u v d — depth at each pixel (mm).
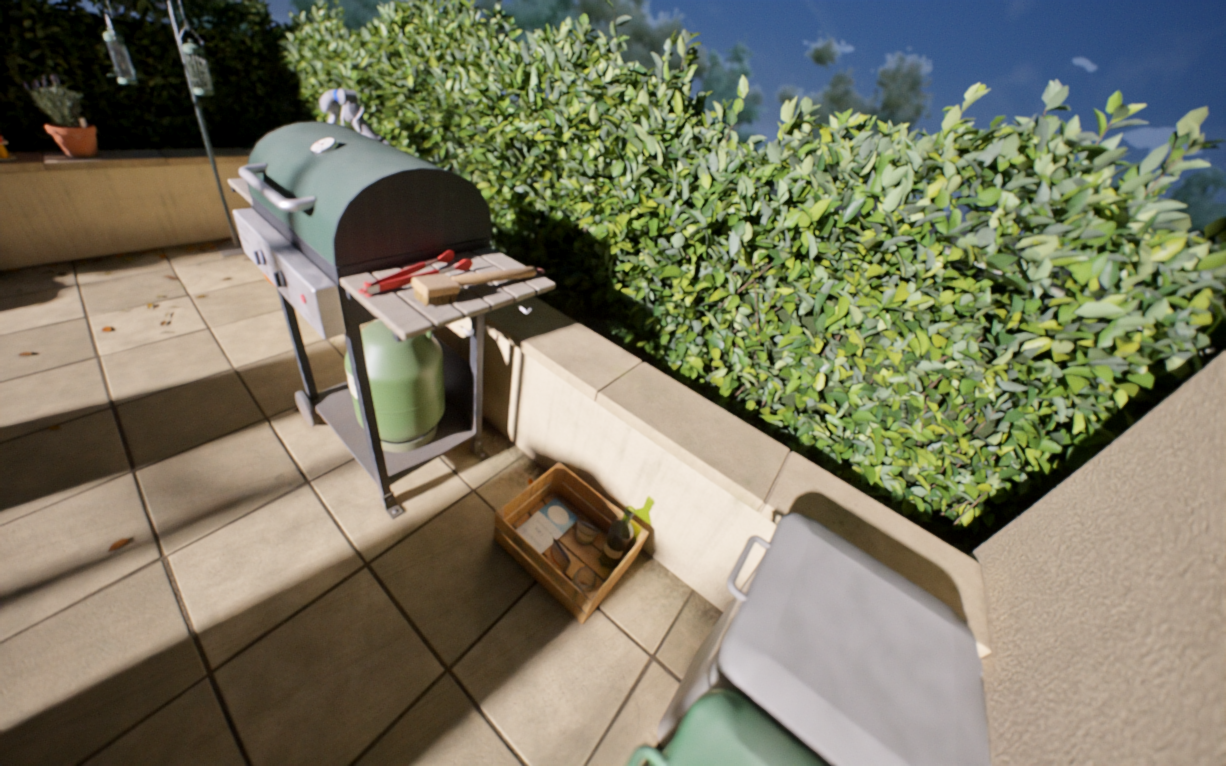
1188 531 538
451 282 816
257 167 929
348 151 897
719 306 1434
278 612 993
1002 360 939
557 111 1398
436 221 946
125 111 2150
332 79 2280
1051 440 964
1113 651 546
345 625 1010
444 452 1419
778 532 823
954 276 957
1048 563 754
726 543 1142
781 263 1310
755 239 1206
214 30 2262
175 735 758
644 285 1445
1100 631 581
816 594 705
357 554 1169
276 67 2835
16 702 723
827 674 593
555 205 1646
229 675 862
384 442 1335
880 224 1016
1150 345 722
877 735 533
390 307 771
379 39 1893
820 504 1008
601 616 1180
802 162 1175
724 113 1491
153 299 1895
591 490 1375
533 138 1601
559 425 1428
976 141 897
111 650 836
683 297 1457
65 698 751
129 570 973
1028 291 813
